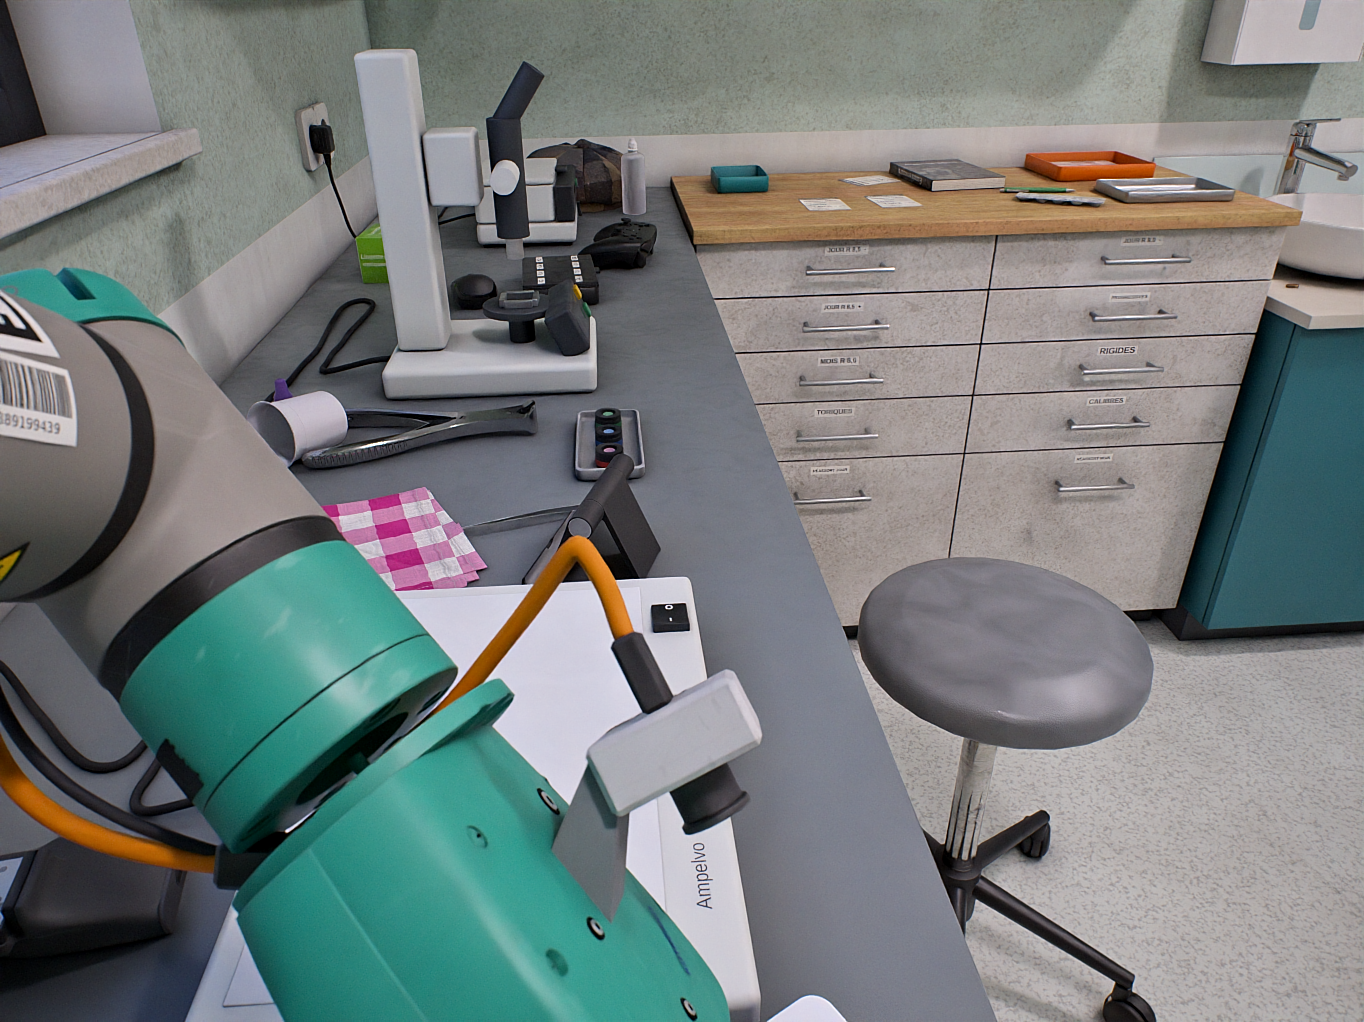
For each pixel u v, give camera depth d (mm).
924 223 1587
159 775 518
